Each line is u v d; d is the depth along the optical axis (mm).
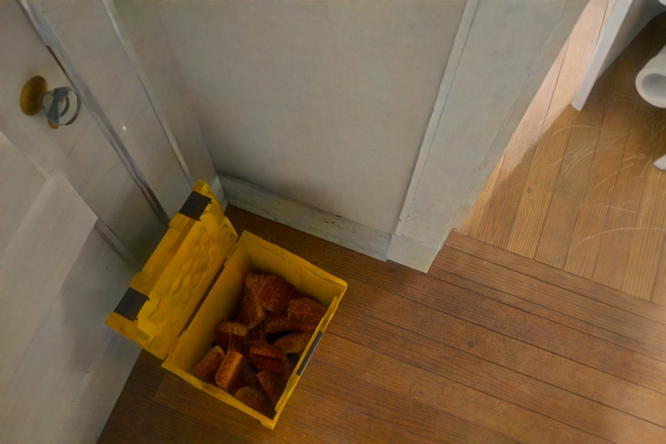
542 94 2013
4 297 1009
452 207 1383
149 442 1646
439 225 1495
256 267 1722
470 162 1185
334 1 950
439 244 1601
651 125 1979
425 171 1281
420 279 1802
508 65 905
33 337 1162
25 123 907
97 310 1385
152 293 1278
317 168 1509
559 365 1724
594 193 1899
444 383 1705
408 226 1569
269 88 1254
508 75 925
